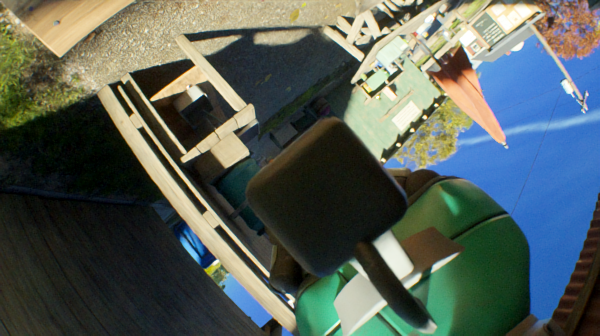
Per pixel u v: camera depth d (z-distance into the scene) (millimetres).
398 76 5955
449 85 2619
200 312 2260
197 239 5427
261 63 2479
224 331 2336
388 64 2290
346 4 2622
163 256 2525
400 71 6441
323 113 5561
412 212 79
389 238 50
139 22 1071
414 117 6205
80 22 229
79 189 1684
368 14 2166
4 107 708
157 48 1322
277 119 4704
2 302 567
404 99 6253
